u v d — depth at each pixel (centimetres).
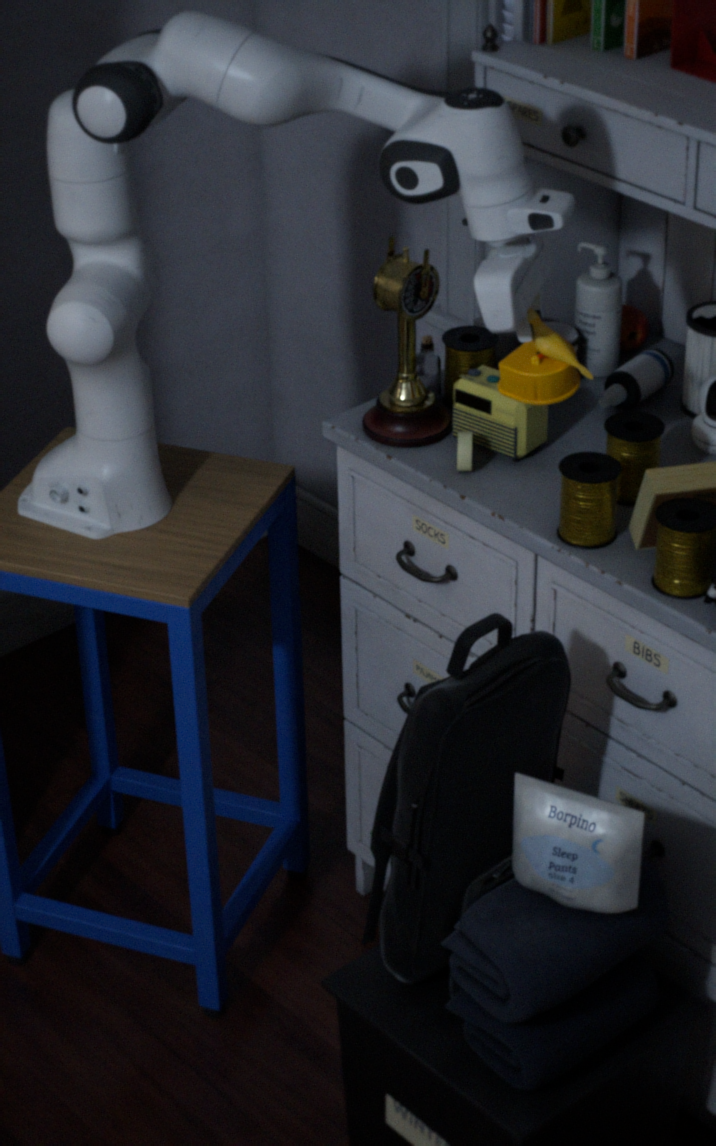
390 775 270.6
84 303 279.9
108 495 299.9
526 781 259.2
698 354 299.7
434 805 262.3
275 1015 331.7
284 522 320.2
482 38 349.0
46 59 368.6
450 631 303.9
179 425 425.3
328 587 435.7
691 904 284.5
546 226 257.8
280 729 342.1
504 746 265.1
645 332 320.1
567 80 280.6
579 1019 265.8
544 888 261.5
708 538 261.5
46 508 307.3
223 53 260.1
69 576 293.8
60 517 305.2
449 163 255.9
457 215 369.8
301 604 430.5
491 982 261.0
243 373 431.3
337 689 405.5
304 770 348.2
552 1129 268.5
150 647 418.5
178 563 295.9
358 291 403.1
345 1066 293.9
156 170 395.0
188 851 313.6
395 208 385.3
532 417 291.9
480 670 263.0
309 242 409.2
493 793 268.0
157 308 409.0
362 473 306.1
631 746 281.8
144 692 405.7
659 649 270.1
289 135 401.4
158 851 365.9
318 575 439.6
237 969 340.7
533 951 256.8
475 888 268.1
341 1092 317.6
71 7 367.5
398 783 266.3
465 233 370.0
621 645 275.7
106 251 288.2
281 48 262.2
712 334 296.1
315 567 442.2
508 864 270.3
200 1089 318.5
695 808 276.3
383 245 392.0
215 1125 312.3
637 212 321.2
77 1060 324.0
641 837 254.5
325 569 441.5
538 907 261.6
